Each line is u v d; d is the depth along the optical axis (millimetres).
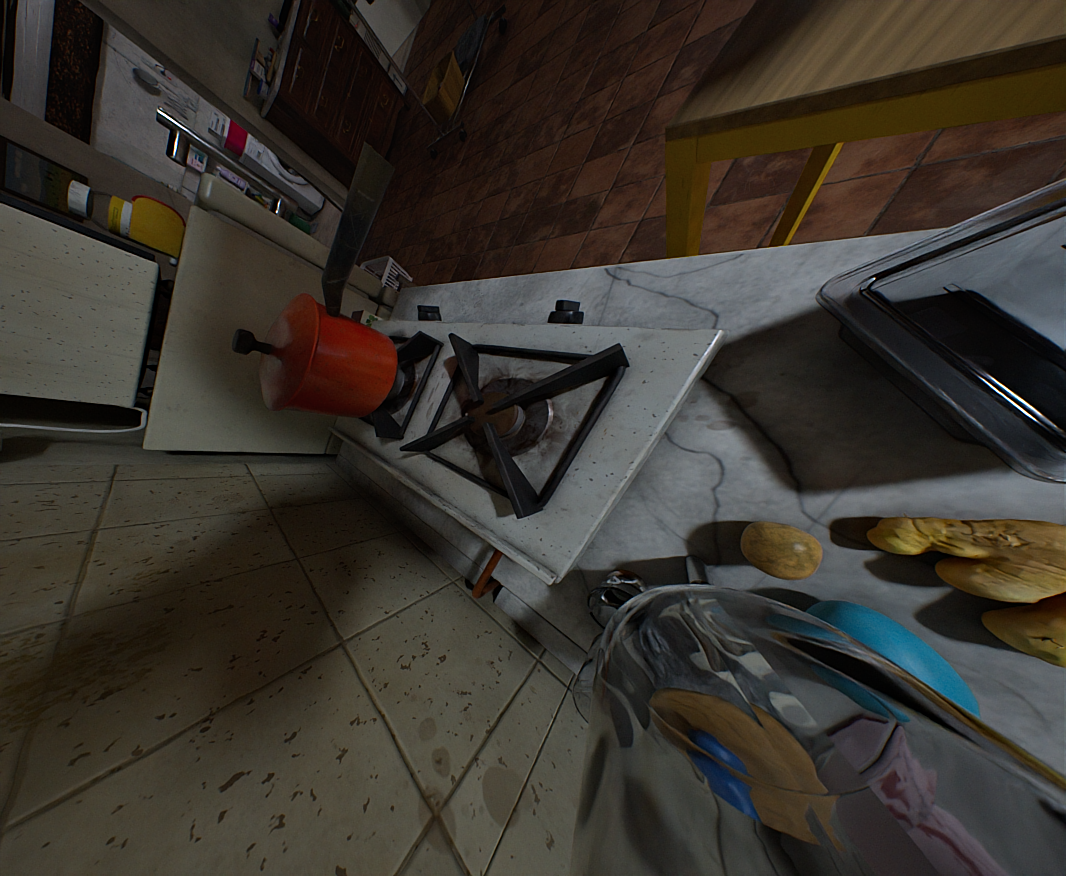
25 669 167
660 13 1184
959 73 174
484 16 1721
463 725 205
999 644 147
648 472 257
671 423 251
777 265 219
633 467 198
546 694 247
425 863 140
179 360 413
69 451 415
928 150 707
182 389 430
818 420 196
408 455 362
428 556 402
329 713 189
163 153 2989
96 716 157
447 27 2285
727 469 223
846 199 784
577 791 186
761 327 221
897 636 142
